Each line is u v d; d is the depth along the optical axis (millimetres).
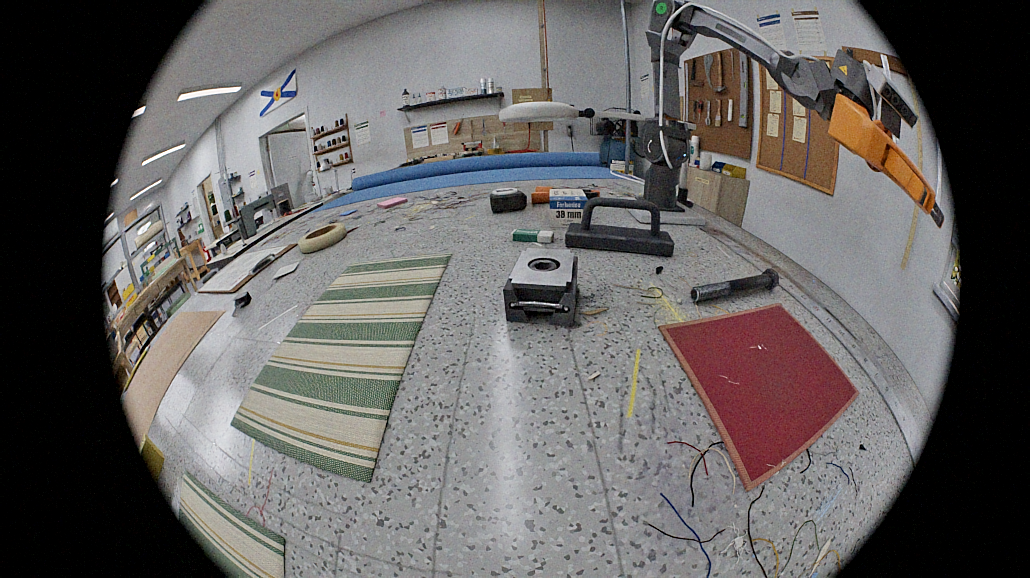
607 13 1938
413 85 2292
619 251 338
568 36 2124
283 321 222
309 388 148
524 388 164
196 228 2406
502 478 110
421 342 204
